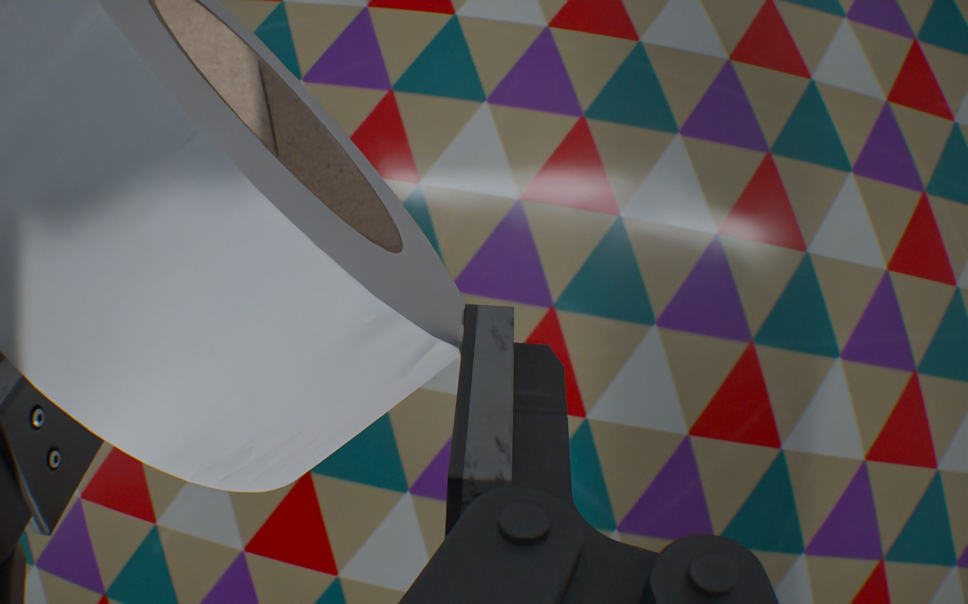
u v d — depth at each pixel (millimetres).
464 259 255
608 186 252
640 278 245
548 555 68
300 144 158
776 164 244
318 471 250
